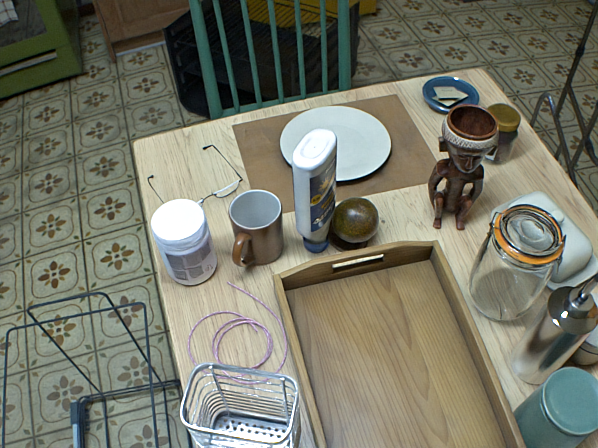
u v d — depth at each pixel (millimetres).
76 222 1950
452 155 774
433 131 1000
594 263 823
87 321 1748
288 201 939
